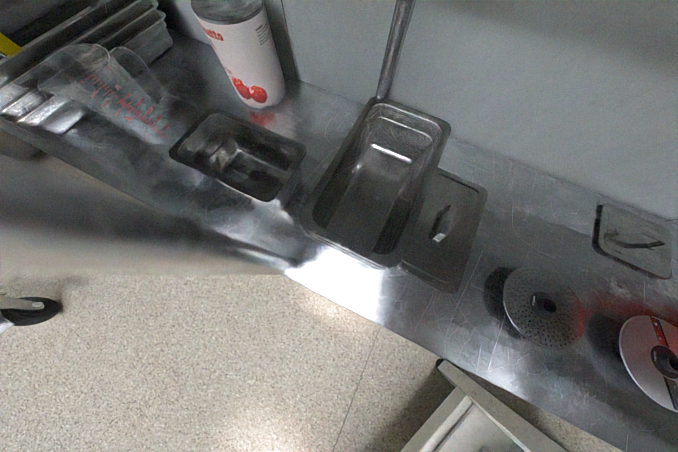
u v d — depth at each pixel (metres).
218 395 0.485
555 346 0.326
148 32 0.503
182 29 0.604
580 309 0.347
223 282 0.571
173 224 0.090
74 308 0.535
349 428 0.474
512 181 0.460
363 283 0.373
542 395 0.325
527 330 0.333
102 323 0.526
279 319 0.545
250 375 0.501
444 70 0.394
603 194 0.475
